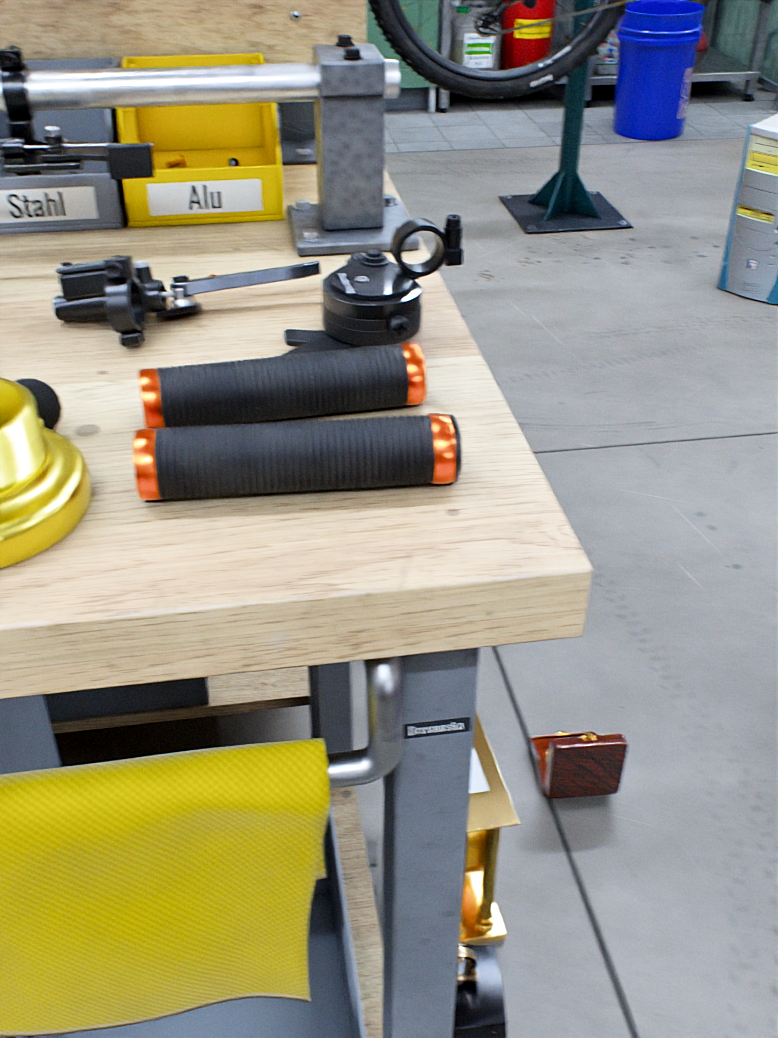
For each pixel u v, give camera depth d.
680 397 2.402
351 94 0.644
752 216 2.759
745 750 1.536
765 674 1.666
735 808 1.450
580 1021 1.202
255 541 0.430
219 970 0.537
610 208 3.409
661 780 1.490
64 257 0.678
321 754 0.472
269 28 0.820
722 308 2.802
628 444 2.237
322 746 0.474
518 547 0.427
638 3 4.034
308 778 0.467
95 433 0.499
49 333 0.587
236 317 0.605
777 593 1.831
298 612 0.404
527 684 1.646
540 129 4.194
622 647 1.716
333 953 1.073
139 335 0.564
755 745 1.544
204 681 1.346
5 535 0.408
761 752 1.533
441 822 0.560
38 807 0.452
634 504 2.051
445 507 0.450
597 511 2.031
